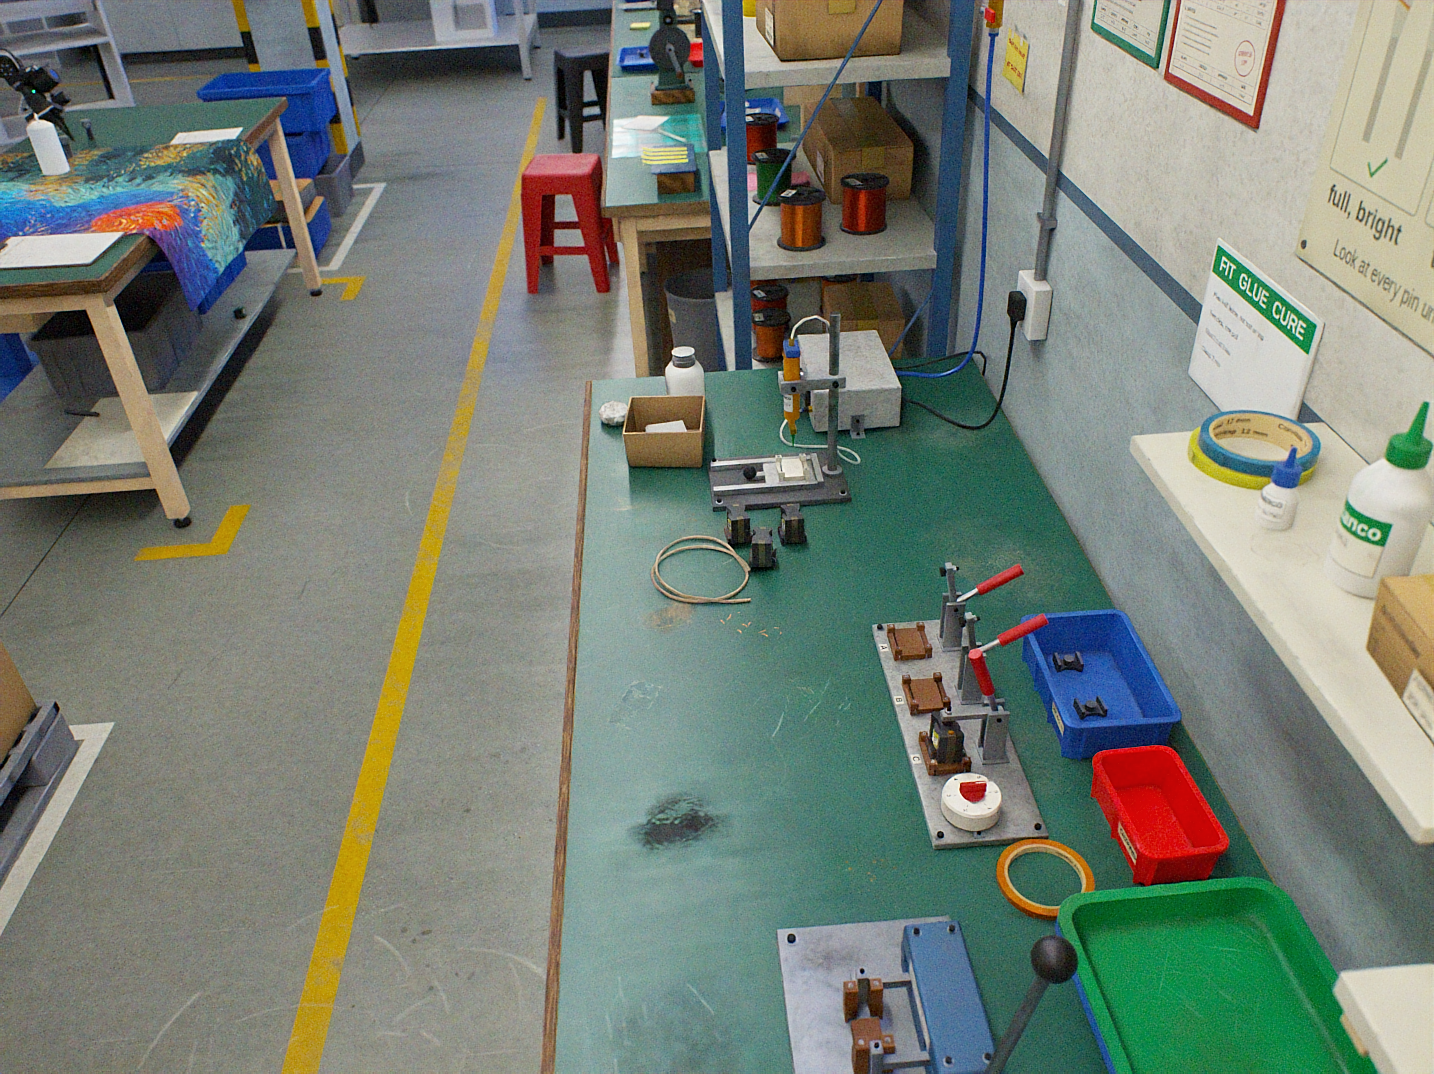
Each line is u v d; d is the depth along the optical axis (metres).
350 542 3.084
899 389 1.909
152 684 2.633
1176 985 1.046
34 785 2.343
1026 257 1.840
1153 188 1.350
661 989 1.086
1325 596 0.823
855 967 1.083
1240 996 1.035
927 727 1.346
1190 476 0.963
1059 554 1.636
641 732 1.374
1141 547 1.463
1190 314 1.278
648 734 1.371
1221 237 1.194
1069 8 1.528
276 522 3.183
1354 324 0.974
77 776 2.396
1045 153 1.715
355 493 3.293
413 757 2.401
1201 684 1.318
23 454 3.183
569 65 5.830
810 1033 1.029
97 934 2.066
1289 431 0.983
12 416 3.380
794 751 1.337
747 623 1.537
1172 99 1.284
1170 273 1.321
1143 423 1.428
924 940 1.033
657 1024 1.056
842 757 1.325
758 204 2.501
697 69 4.269
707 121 2.818
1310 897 1.113
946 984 0.995
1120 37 1.404
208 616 2.838
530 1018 1.890
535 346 4.072
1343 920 1.058
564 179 4.234
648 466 1.883
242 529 3.161
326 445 3.537
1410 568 0.808
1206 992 1.039
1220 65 1.165
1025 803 1.243
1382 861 0.990
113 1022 1.917
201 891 2.135
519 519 3.142
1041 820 1.223
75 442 3.228
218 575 2.983
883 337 2.624
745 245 2.177
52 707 2.378
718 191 2.592
